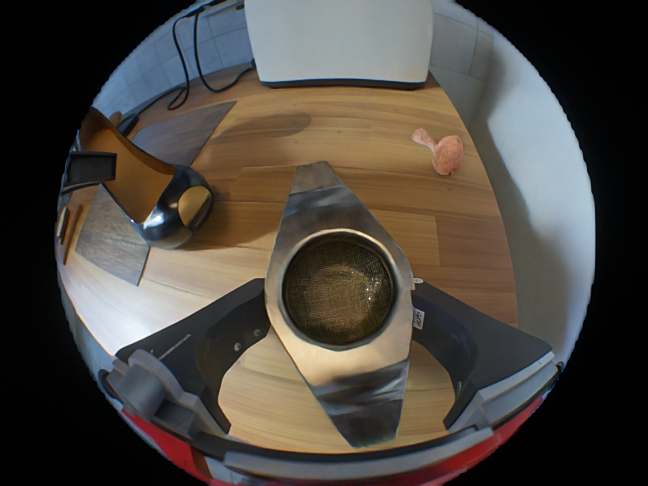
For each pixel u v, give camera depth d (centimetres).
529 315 22.2
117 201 13.0
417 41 17.2
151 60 29.3
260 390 10.8
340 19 15.9
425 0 10.6
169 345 5.4
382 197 16.4
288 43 19.5
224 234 16.0
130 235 17.0
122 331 12.5
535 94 15.9
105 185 12.3
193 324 6.8
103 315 13.1
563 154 14.1
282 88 27.0
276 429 9.6
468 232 14.4
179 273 14.8
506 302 11.7
